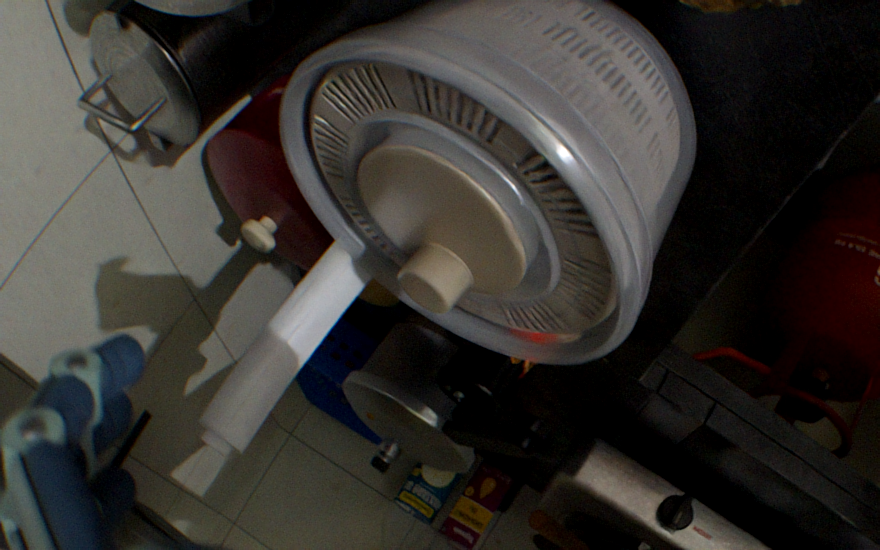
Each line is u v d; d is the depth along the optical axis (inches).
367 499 47.15
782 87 12.48
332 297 16.81
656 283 21.42
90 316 19.21
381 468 32.40
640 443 33.65
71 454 3.14
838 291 41.05
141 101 11.49
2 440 2.76
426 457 33.51
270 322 16.20
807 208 55.81
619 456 32.78
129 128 10.67
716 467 31.78
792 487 29.66
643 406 30.08
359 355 41.18
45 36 8.90
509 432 26.95
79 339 19.22
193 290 25.68
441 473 44.87
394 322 34.91
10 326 14.77
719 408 28.94
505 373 20.81
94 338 20.18
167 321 24.97
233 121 16.98
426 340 30.93
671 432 30.85
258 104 16.94
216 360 31.63
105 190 16.05
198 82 10.95
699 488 35.02
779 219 58.79
